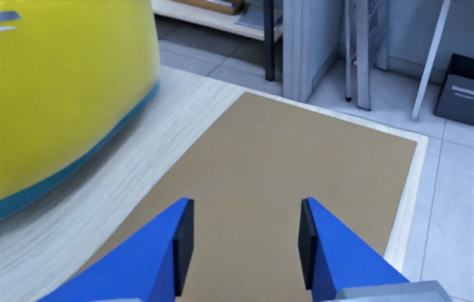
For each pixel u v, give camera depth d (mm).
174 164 386
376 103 2043
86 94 297
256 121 456
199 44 2112
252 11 2022
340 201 394
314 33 1764
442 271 1381
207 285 305
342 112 1930
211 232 340
